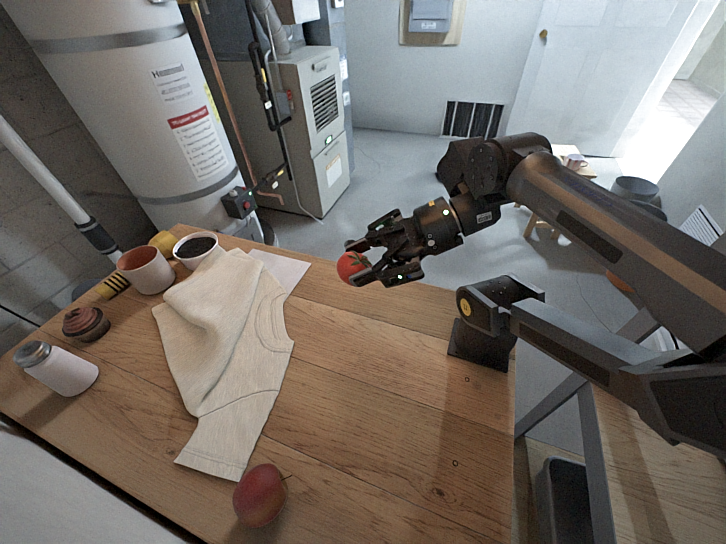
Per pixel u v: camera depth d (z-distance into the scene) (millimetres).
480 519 351
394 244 407
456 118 3122
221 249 681
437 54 2821
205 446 412
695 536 317
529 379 1325
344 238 2086
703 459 366
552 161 274
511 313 352
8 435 403
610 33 2222
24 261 1262
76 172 1359
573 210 238
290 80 1588
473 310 402
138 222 1679
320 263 677
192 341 535
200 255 651
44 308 1361
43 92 1193
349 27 2923
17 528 197
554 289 1688
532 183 272
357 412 443
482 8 2484
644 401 210
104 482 425
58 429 440
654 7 2054
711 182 1526
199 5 1499
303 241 2082
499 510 356
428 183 2586
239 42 1561
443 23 2569
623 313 1554
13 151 932
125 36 941
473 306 398
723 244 273
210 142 1304
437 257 1914
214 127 1316
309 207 2207
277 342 527
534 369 1357
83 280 1484
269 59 1631
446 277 1786
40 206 1268
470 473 384
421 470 388
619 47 2256
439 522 350
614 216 220
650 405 203
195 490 381
